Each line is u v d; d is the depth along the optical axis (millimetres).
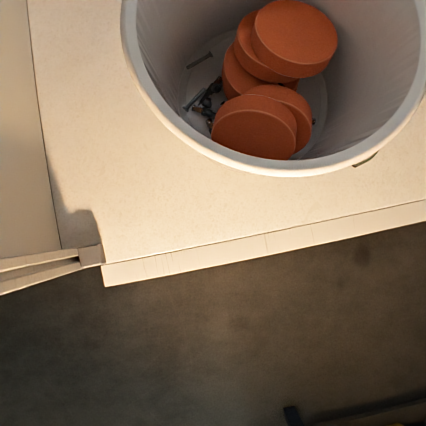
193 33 578
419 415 1275
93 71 633
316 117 627
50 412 1473
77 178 627
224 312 1486
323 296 1488
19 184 511
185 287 1489
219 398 1475
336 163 362
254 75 539
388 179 627
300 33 500
